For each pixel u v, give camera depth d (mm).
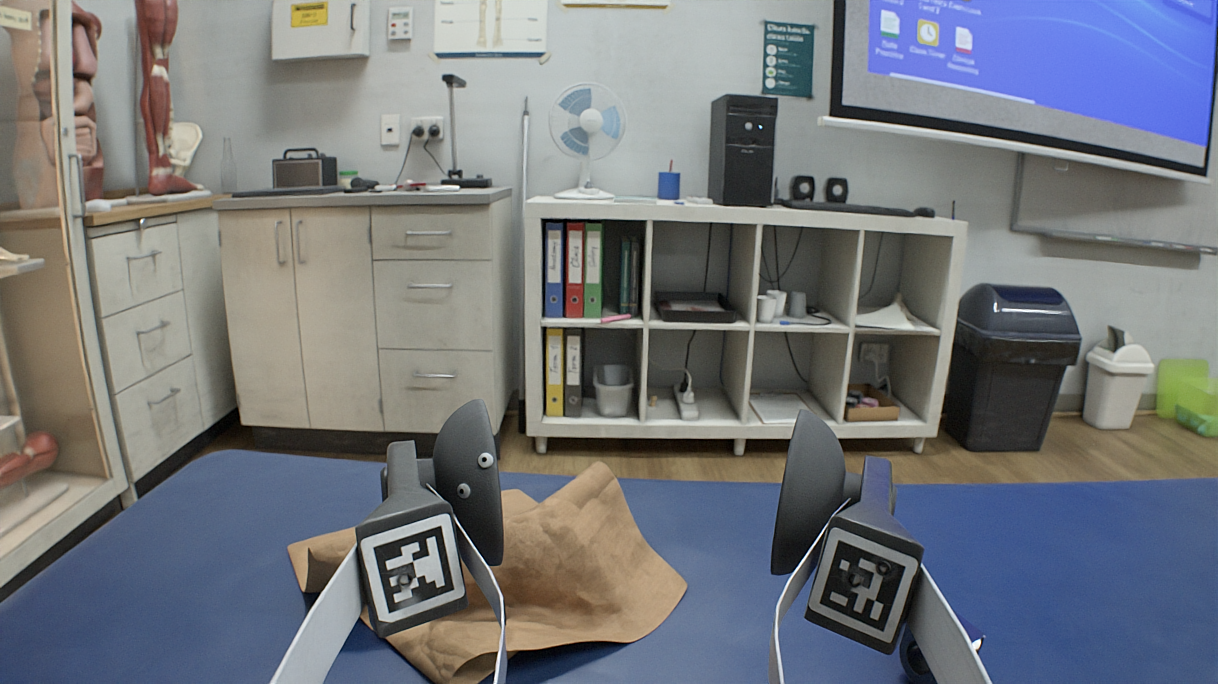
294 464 675
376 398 2118
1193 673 359
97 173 1715
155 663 368
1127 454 2307
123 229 1640
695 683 394
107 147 2052
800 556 140
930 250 2283
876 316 2333
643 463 2269
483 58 2301
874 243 2521
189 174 2374
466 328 2060
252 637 408
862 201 2475
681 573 514
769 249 2522
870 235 2512
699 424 2277
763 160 2047
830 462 141
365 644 415
